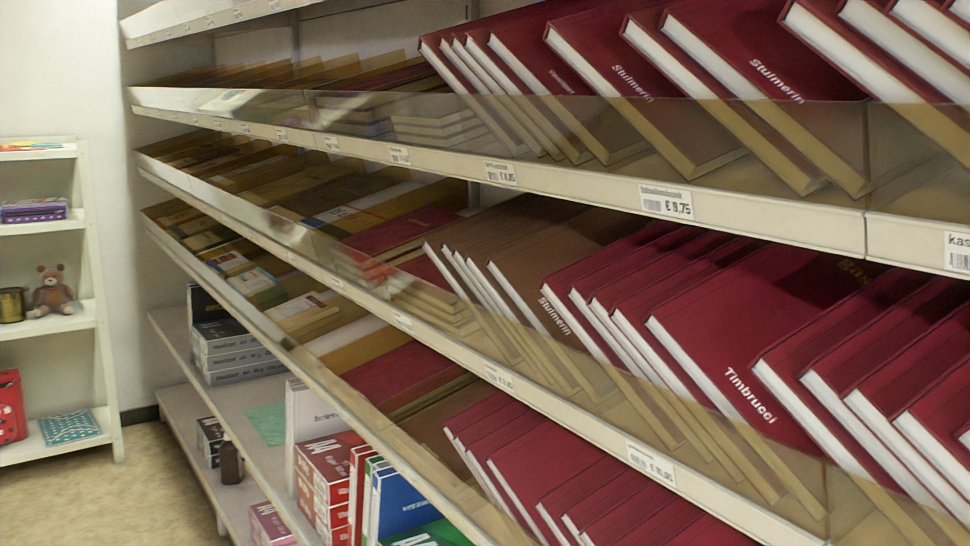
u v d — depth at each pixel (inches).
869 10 18.70
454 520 43.12
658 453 27.81
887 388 19.81
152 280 130.15
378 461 53.63
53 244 120.50
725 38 23.23
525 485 36.13
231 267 86.54
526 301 33.25
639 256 30.96
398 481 52.38
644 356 26.85
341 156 85.32
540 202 40.55
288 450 70.26
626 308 27.07
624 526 30.98
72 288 123.21
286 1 55.57
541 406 34.28
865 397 19.62
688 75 23.86
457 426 40.28
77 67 117.99
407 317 44.23
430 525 55.19
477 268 35.16
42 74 115.71
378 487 51.61
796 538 23.18
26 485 112.77
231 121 71.89
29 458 112.79
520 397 35.76
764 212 22.75
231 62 118.48
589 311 29.58
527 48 31.71
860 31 18.93
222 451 99.26
